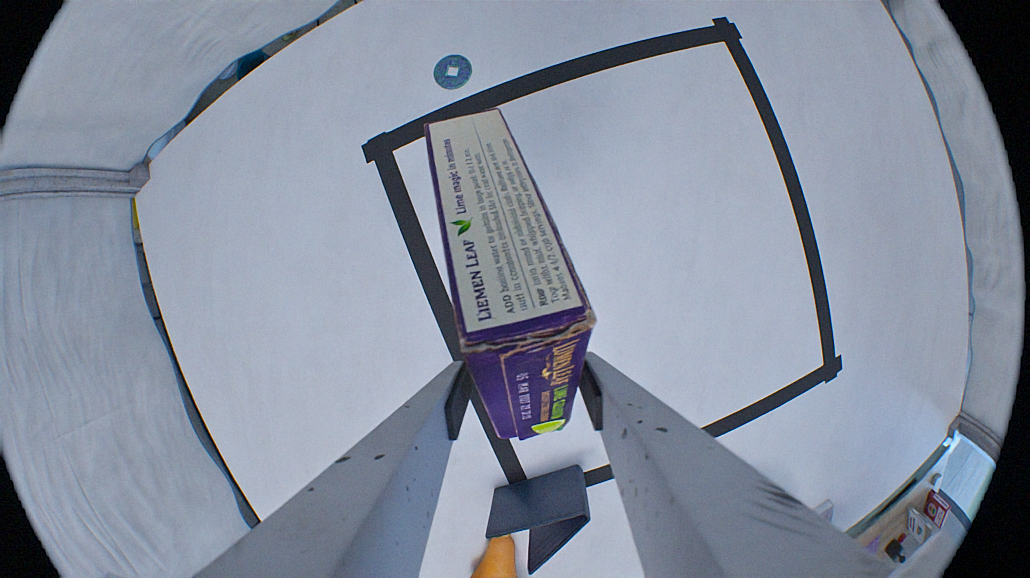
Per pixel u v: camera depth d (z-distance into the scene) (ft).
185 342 1.483
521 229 0.298
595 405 0.276
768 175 1.160
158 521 1.037
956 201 0.999
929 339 1.129
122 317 1.291
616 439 0.231
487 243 0.293
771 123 1.130
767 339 1.236
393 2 1.200
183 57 1.030
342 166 1.301
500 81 1.213
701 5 1.091
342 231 1.331
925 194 1.047
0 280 0.480
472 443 1.390
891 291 1.141
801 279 1.193
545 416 0.373
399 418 0.236
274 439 1.488
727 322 1.244
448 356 1.353
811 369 1.229
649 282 1.255
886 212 1.102
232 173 1.348
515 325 0.251
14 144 0.408
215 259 1.405
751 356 1.250
